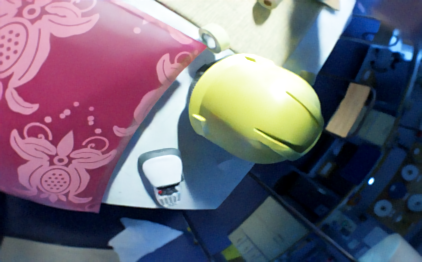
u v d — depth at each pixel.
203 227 2.057
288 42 0.336
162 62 0.186
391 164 1.619
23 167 0.128
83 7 0.110
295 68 0.385
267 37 0.308
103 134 0.188
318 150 2.484
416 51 1.126
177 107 0.301
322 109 1.970
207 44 0.257
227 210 2.078
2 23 0.066
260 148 0.228
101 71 0.148
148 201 0.376
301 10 0.306
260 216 2.169
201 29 0.224
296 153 0.240
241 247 2.123
